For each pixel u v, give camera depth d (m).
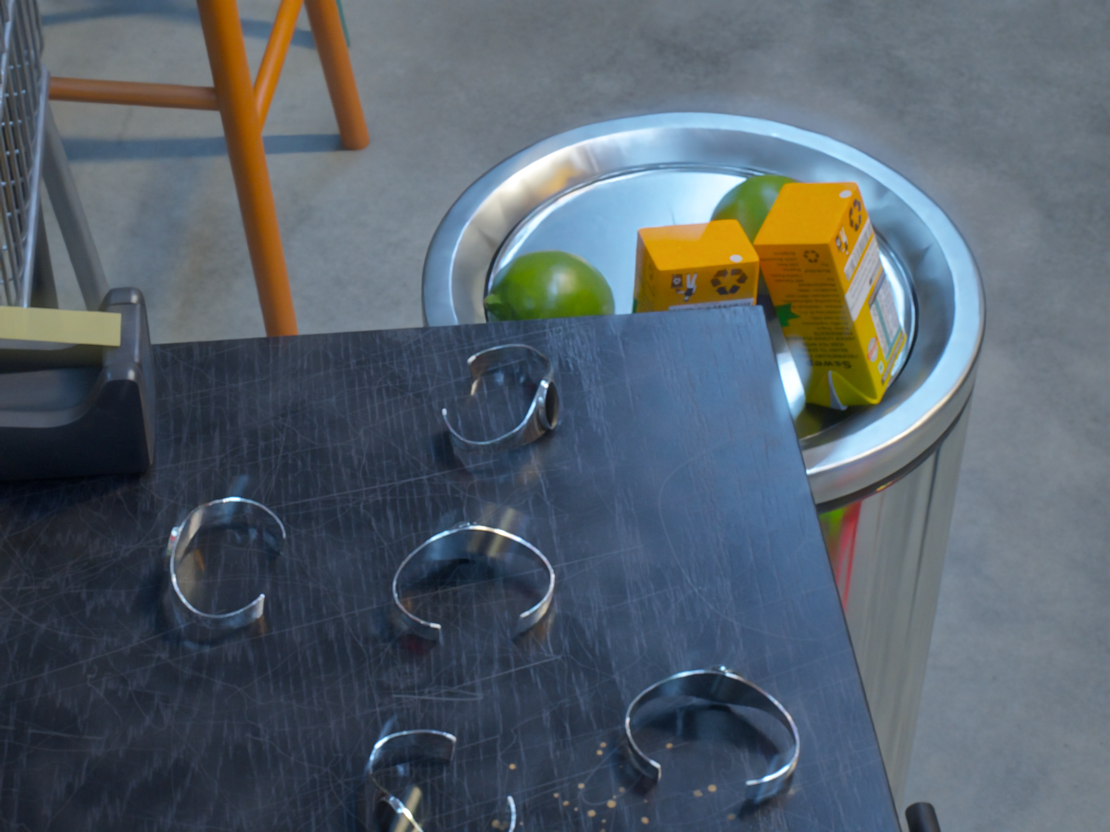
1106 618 1.858
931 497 1.245
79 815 0.857
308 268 2.218
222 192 2.309
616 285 1.302
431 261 1.299
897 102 2.371
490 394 1.013
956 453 1.258
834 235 1.161
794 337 1.203
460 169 2.320
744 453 0.980
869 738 0.868
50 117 1.684
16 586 0.942
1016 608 1.870
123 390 0.953
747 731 0.872
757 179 1.277
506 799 0.854
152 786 0.865
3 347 1.000
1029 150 2.304
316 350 1.039
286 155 2.349
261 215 1.989
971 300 1.256
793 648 0.901
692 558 0.938
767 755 0.864
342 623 0.920
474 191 1.344
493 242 1.325
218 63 1.913
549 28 2.493
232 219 2.277
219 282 2.208
